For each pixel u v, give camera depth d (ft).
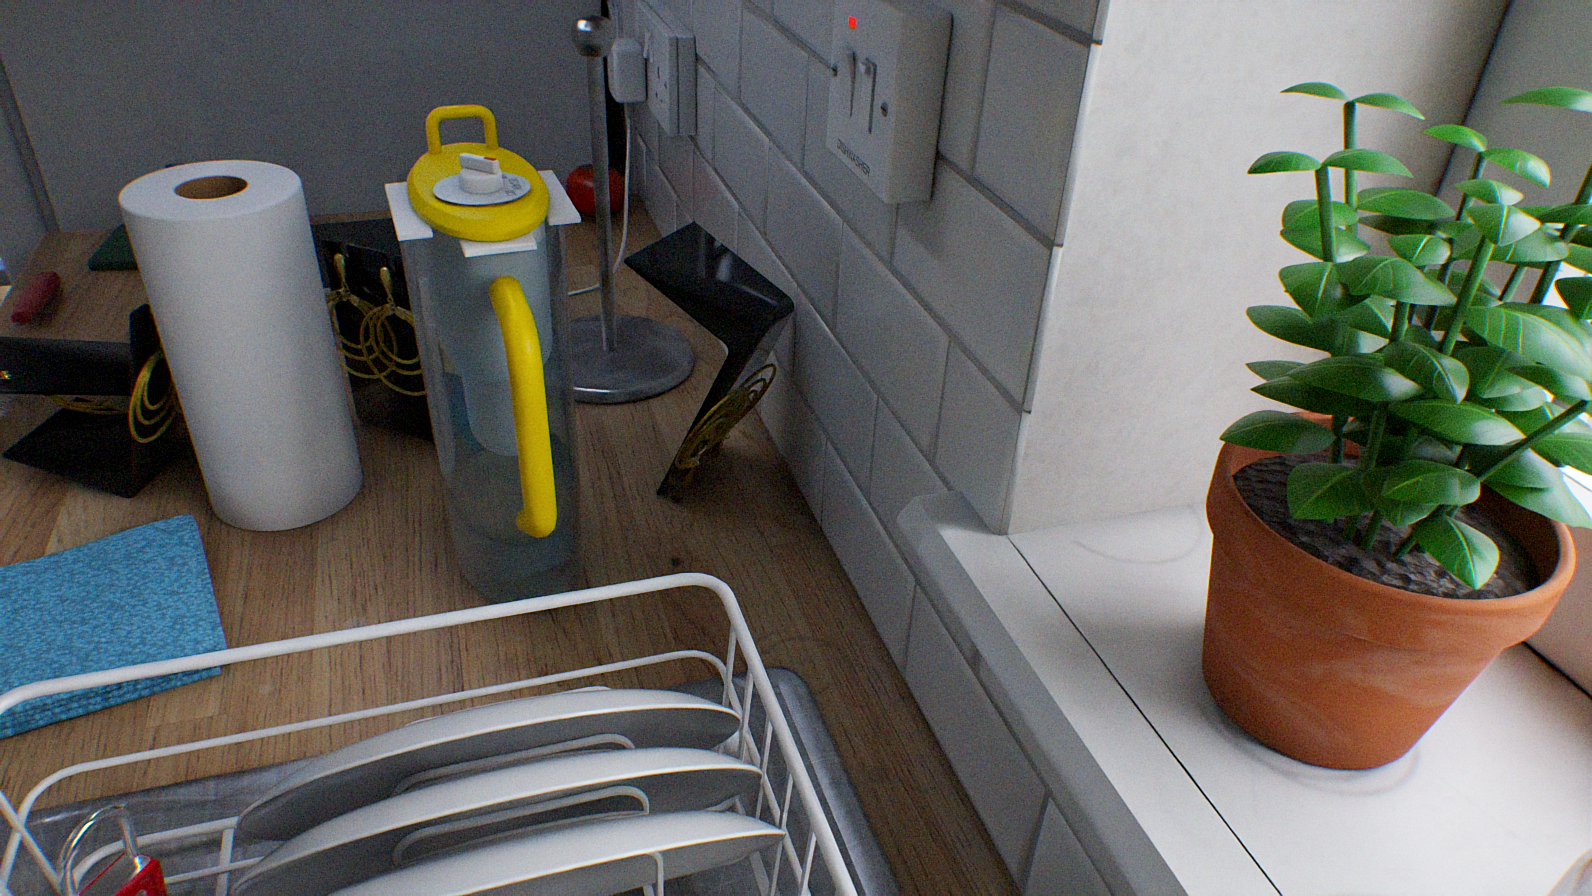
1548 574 1.199
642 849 1.107
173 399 2.479
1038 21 1.380
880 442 2.093
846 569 2.397
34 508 2.487
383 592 2.309
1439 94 1.480
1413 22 1.403
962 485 1.767
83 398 2.723
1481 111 1.479
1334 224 1.142
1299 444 1.178
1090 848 1.526
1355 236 1.148
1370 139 1.485
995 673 1.491
